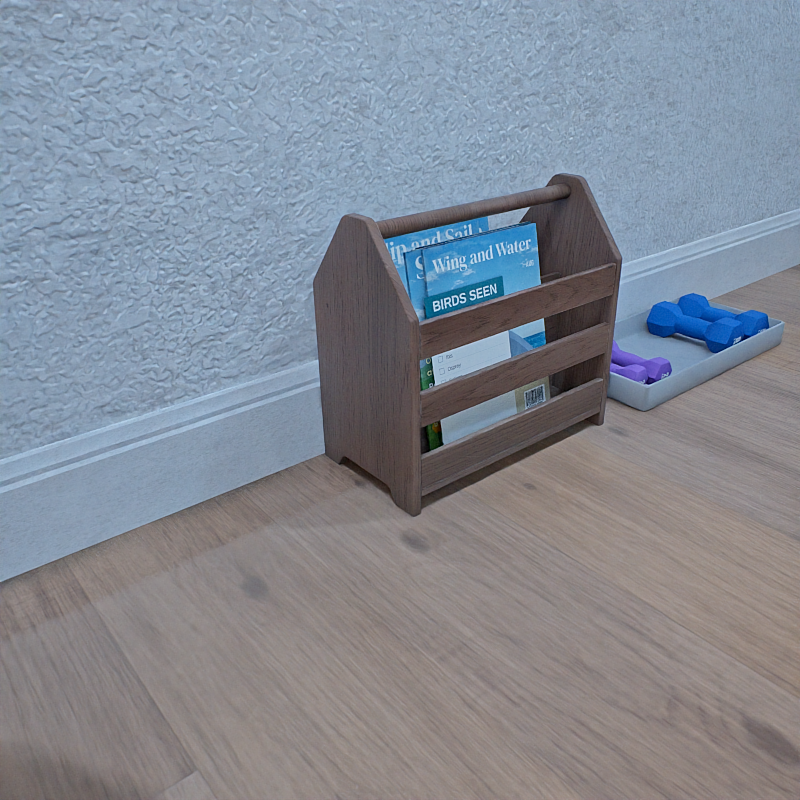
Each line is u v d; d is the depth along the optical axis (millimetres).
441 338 867
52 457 845
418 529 923
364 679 714
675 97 1348
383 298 854
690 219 1516
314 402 1048
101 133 769
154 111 794
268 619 788
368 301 880
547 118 1164
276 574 852
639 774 619
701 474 1021
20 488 828
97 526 903
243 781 620
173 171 828
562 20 1113
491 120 1093
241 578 847
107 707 690
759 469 1030
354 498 986
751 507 951
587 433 1128
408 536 911
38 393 819
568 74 1160
